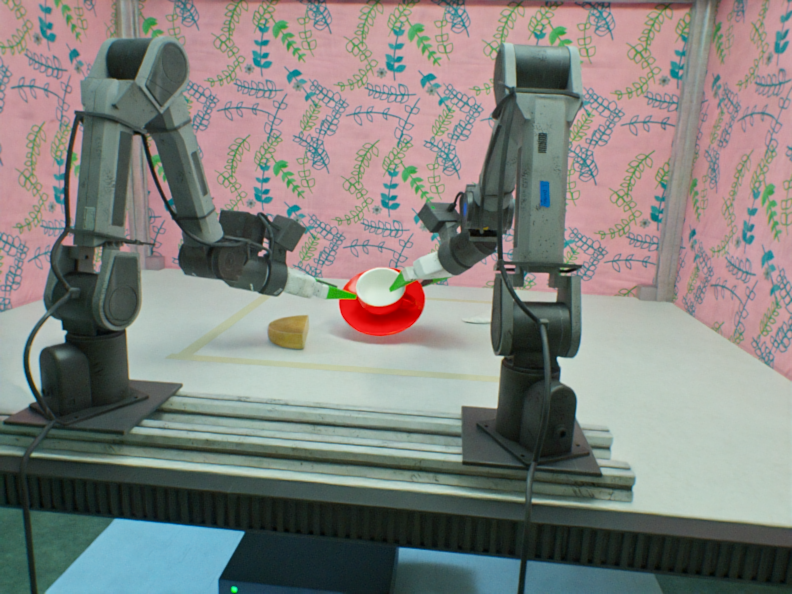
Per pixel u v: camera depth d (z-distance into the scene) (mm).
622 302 1480
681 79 1426
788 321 987
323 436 644
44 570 1743
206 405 718
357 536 590
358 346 1050
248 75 1528
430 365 969
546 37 1437
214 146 1576
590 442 678
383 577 1277
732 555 553
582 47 1433
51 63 1266
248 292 1419
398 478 617
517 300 583
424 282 1118
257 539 1384
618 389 899
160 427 653
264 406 714
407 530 582
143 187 1604
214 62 1530
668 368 1004
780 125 1049
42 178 1260
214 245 819
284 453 624
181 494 599
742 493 623
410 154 1528
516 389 615
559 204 601
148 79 658
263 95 1534
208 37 1518
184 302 1301
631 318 1326
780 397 895
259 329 1126
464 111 1492
